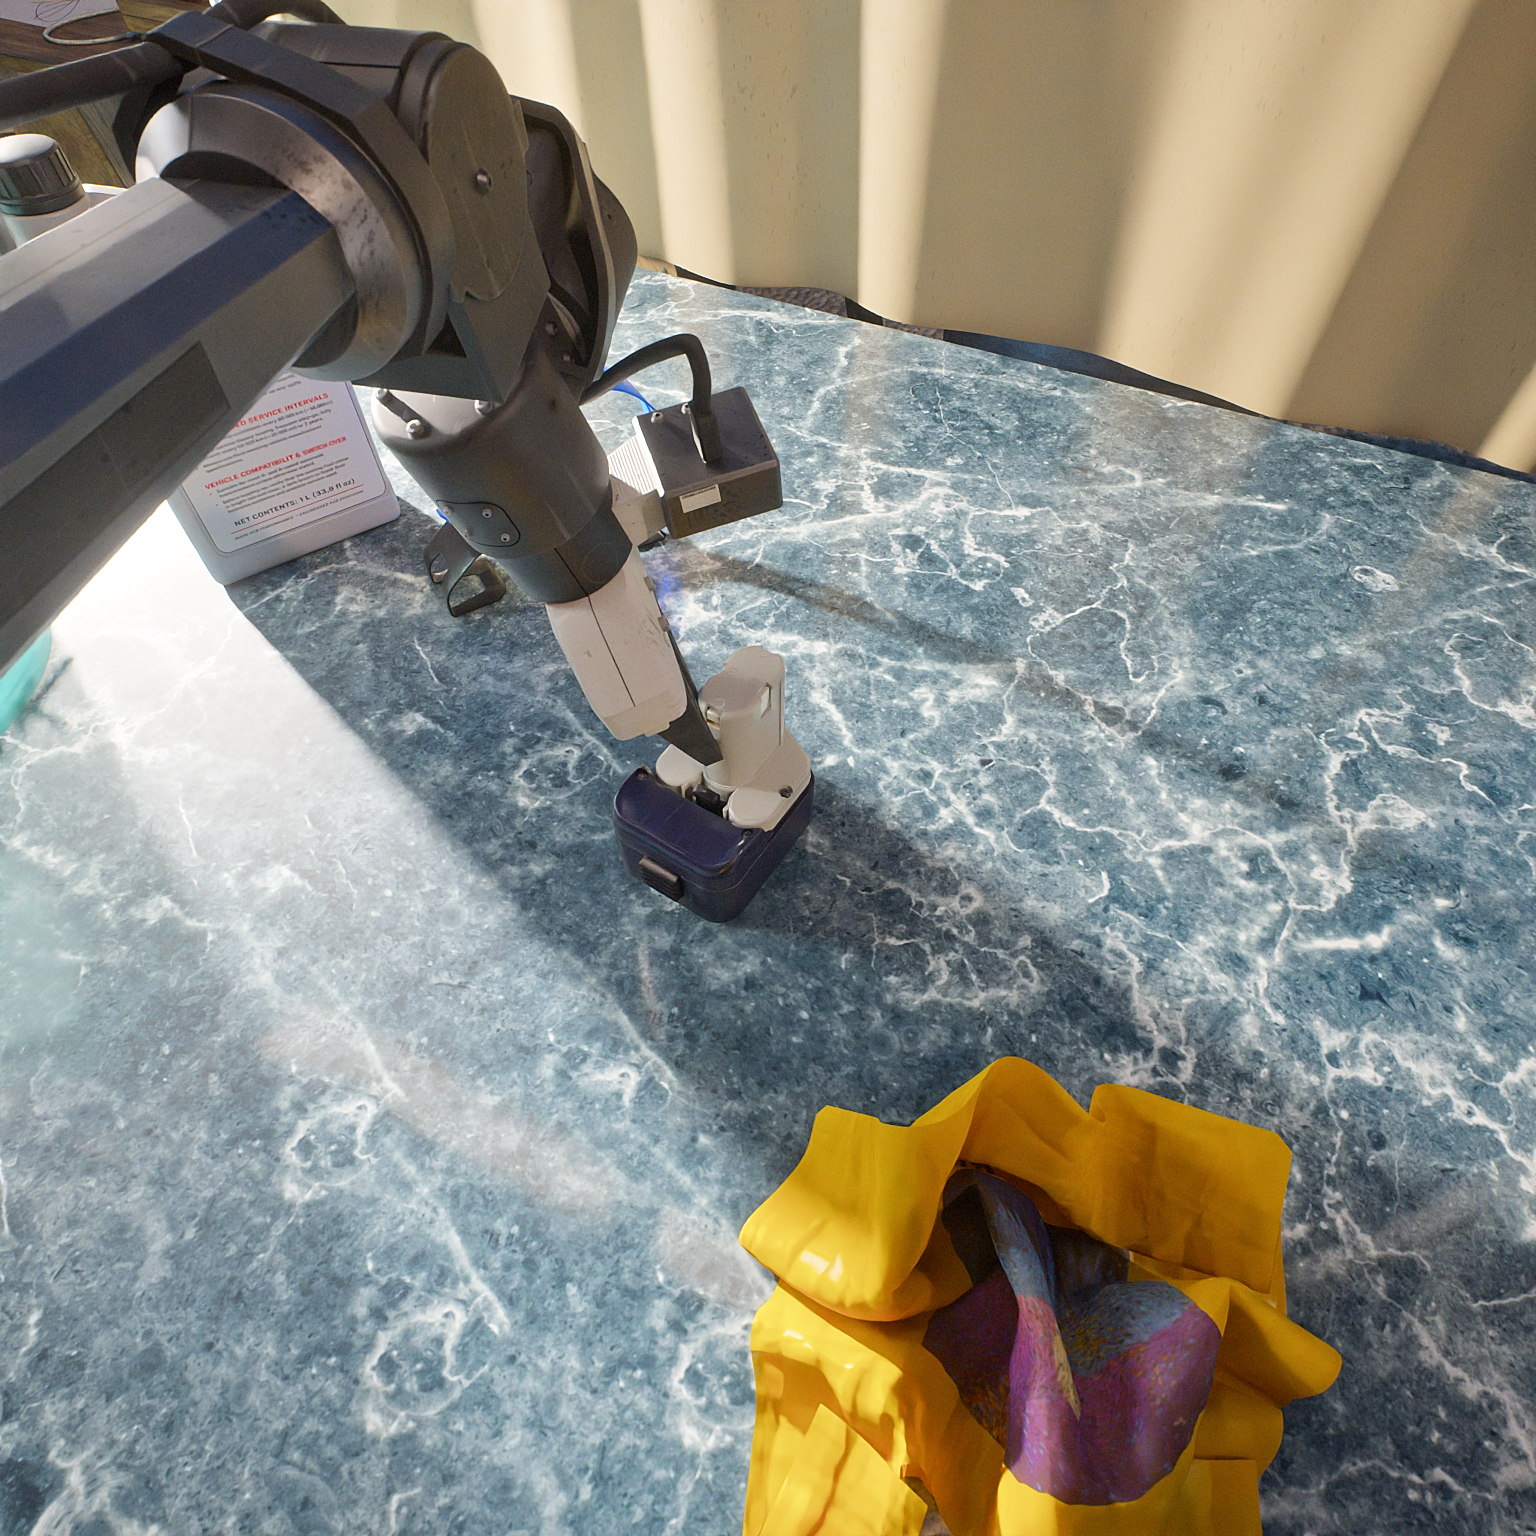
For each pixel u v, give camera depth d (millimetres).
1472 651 638
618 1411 384
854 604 665
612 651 344
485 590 672
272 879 533
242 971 500
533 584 337
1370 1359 395
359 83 199
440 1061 471
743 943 509
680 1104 458
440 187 208
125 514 148
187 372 156
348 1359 395
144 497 151
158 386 150
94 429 141
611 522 332
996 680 622
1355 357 748
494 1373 392
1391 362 743
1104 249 793
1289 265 723
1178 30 668
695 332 883
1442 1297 409
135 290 151
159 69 180
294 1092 462
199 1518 364
